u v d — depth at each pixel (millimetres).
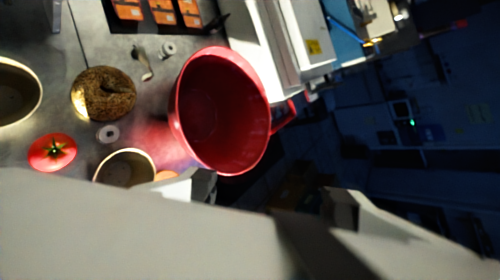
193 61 421
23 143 296
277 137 2257
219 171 350
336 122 3613
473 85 2728
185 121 492
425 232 55
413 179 3886
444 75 2865
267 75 591
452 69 2832
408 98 3011
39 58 330
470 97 2769
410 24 1190
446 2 1789
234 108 558
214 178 94
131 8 439
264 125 498
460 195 3206
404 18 1091
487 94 2660
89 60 380
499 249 2879
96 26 403
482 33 2410
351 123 3440
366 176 4308
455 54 2783
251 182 1803
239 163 426
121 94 376
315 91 621
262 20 584
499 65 2544
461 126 2886
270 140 2151
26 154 295
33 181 56
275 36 571
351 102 3365
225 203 1551
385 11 961
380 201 3836
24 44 321
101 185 57
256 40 592
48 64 336
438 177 3732
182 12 541
